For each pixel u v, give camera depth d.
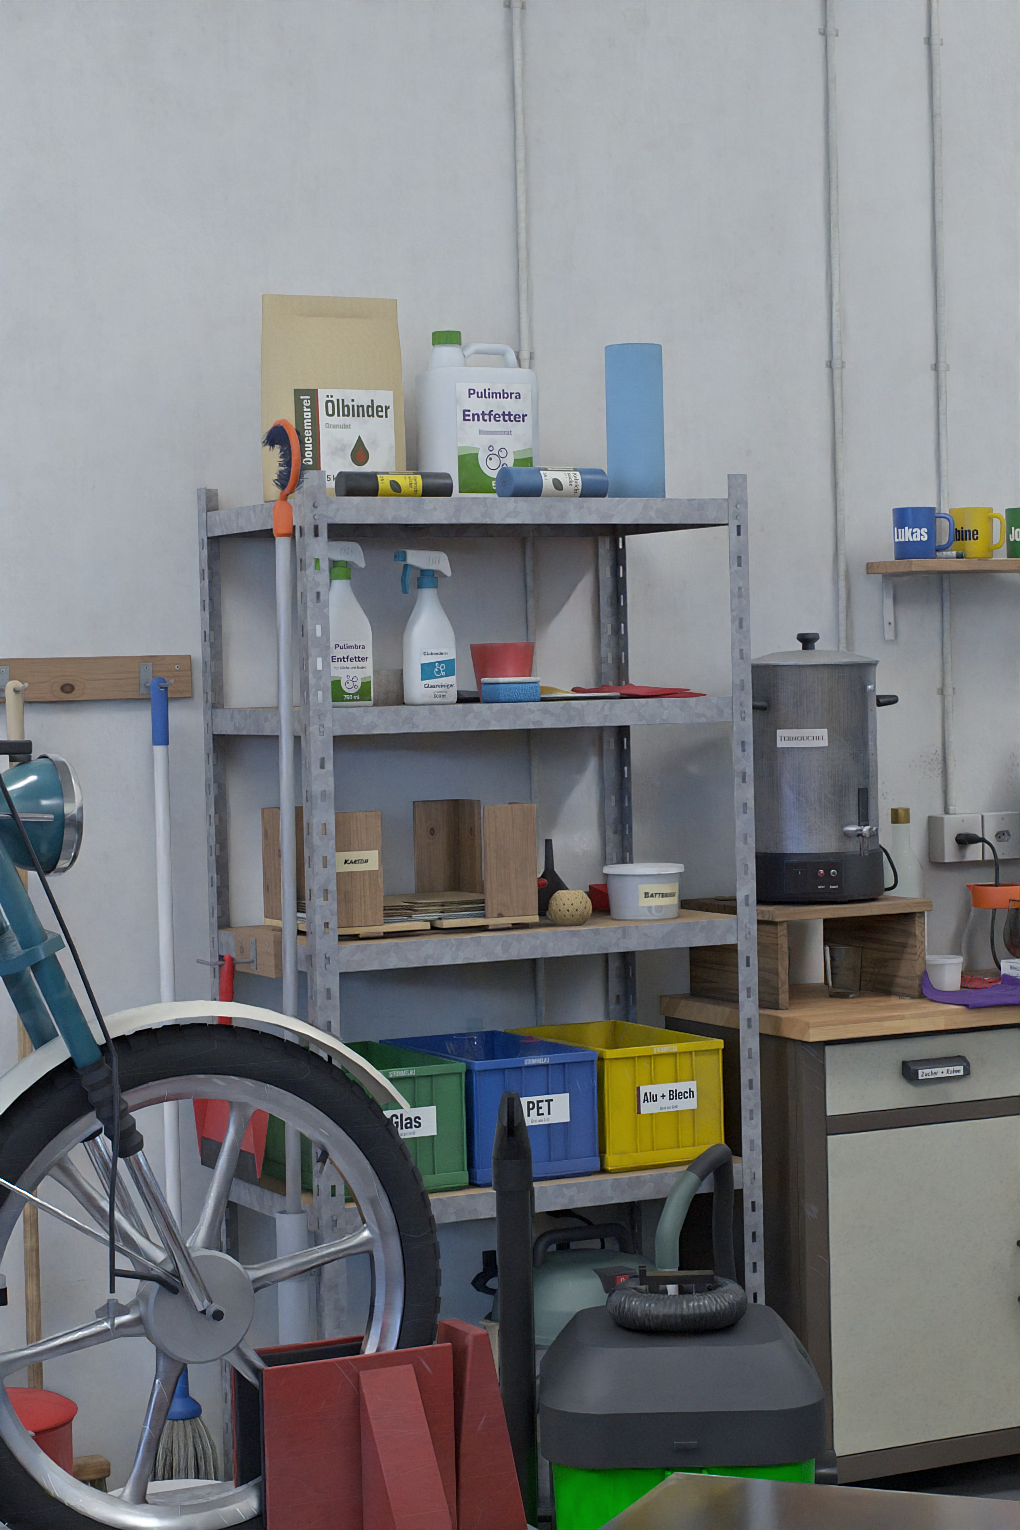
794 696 5.166
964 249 5.673
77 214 4.885
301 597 4.608
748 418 5.465
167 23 4.949
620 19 5.331
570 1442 4.075
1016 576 5.740
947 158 5.652
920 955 5.246
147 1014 2.948
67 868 2.903
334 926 4.619
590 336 5.315
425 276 5.168
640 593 5.370
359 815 4.697
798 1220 5.032
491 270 5.225
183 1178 4.997
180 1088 2.978
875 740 5.240
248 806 5.038
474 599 5.221
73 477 4.890
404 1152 3.077
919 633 5.642
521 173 5.229
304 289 5.067
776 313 5.488
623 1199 4.859
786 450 5.503
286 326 4.859
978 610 5.702
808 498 5.526
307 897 4.628
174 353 4.964
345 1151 3.059
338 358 4.870
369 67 5.114
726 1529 3.482
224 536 4.992
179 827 4.983
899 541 5.492
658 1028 5.160
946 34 5.646
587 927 4.850
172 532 4.968
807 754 5.165
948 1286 5.145
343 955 4.628
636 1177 4.869
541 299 5.270
